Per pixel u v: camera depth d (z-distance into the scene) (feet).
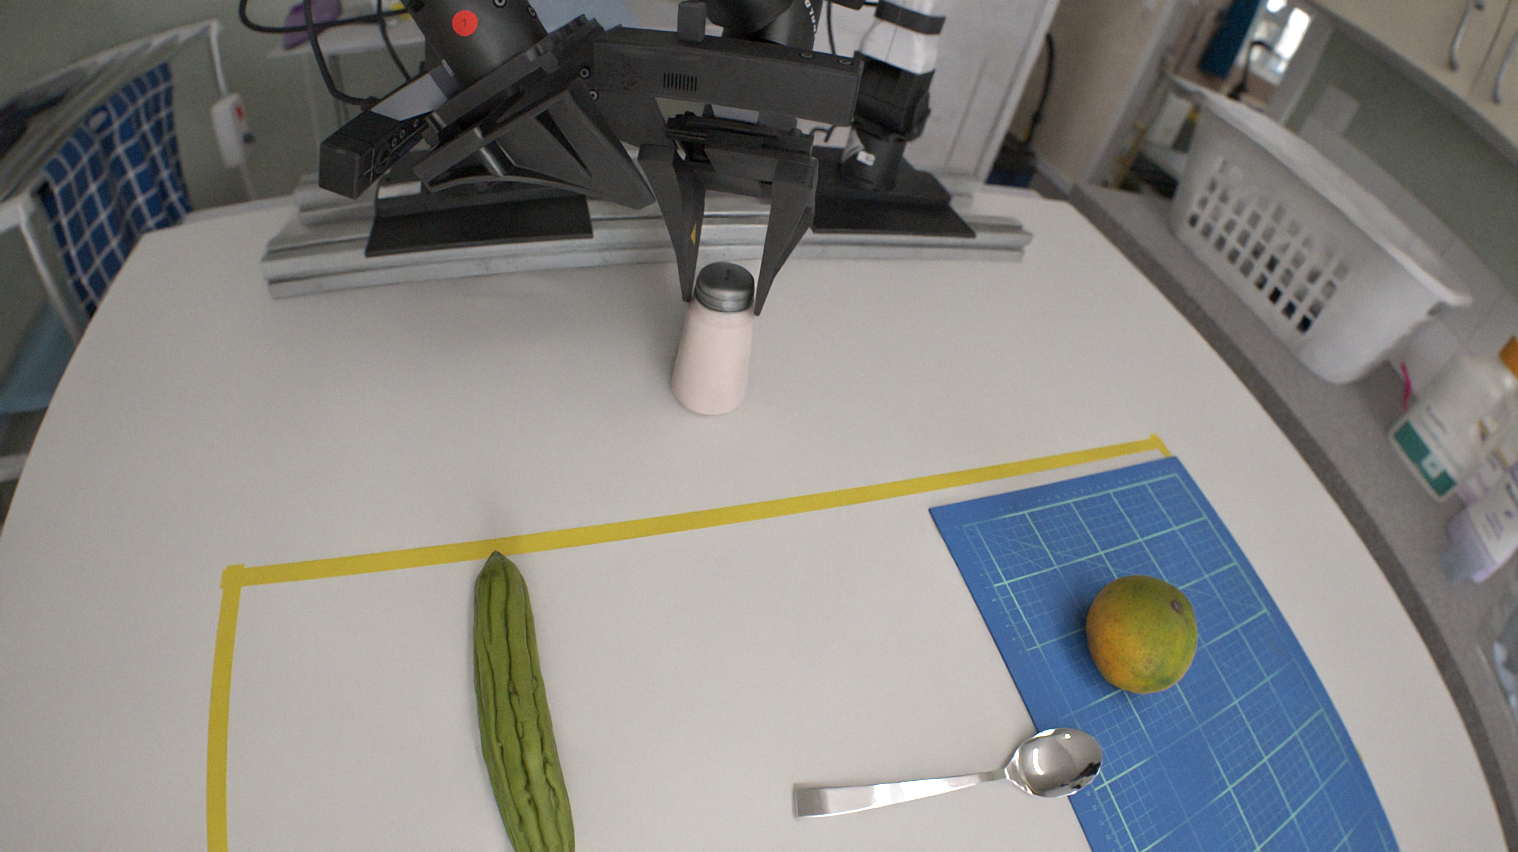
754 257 1.998
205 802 0.745
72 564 0.898
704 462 1.441
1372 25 2.056
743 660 1.156
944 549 1.408
